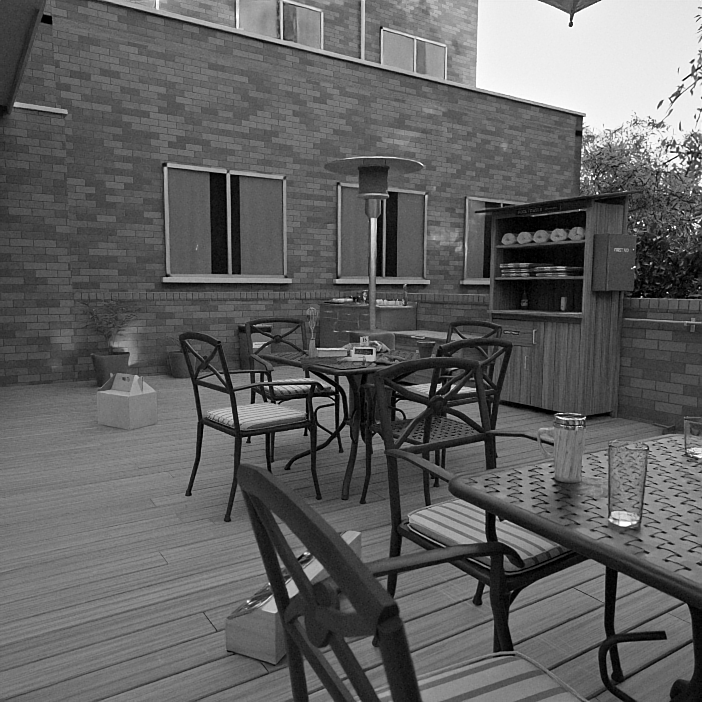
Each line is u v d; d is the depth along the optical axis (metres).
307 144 9.215
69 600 2.249
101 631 2.051
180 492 3.412
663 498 1.261
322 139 9.344
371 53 13.298
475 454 4.219
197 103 8.274
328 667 0.818
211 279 8.509
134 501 3.276
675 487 1.328
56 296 7.062
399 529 1.854
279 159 8.992
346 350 3.709
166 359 7.813
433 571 2.483
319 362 3.369
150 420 5.032
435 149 10.539
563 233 5.251
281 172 9.028
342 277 9.705
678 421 4.963
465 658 1.909
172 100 8.094
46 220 6.937
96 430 4.848
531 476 1.398
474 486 1.322
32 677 1.813
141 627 2.075
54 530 2.883
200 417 3.336
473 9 14.717
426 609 2.195
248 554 2.632
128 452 4.215
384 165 4.855
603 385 5.285
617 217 5.174
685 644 2.004
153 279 8.171
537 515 1.156
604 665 1.316
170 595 2.286
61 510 3.138
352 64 9.507
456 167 10.830
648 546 1.025
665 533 1.088
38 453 4.187
